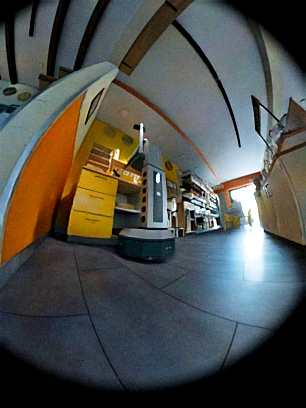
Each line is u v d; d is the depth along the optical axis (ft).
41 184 1.471
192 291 0.807
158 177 3.329
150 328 0.376
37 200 1.420
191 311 0.489
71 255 1.808
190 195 9.596
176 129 7.728
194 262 1.781
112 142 7.419
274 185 1.255
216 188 18.532
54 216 3.480
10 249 0.615
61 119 1.327
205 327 0.266
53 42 1.864
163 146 9.695
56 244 2.229
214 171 14.378
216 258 1.738
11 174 0.659
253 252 1.332
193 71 3.699
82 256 1.913
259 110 1.799
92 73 1.925
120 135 8.165
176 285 1.013
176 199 8.419
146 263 1.952
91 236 3.090
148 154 3.525
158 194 3.076
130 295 0.845
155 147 3.942
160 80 4.829
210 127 7.449
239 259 1.293
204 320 0.338
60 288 0.716
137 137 8.979
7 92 2.970
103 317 0.474
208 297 0.614
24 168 0.798
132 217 5.582
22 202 0.897
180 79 4.458
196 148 10.319
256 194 3.379
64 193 4.611
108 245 3.409
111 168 6.251
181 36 1.949
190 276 1.203
